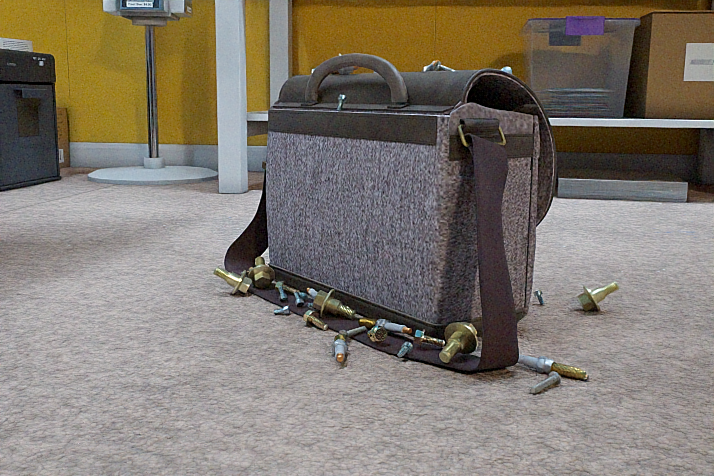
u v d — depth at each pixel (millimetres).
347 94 897
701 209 1793
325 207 910
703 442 565
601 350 771
